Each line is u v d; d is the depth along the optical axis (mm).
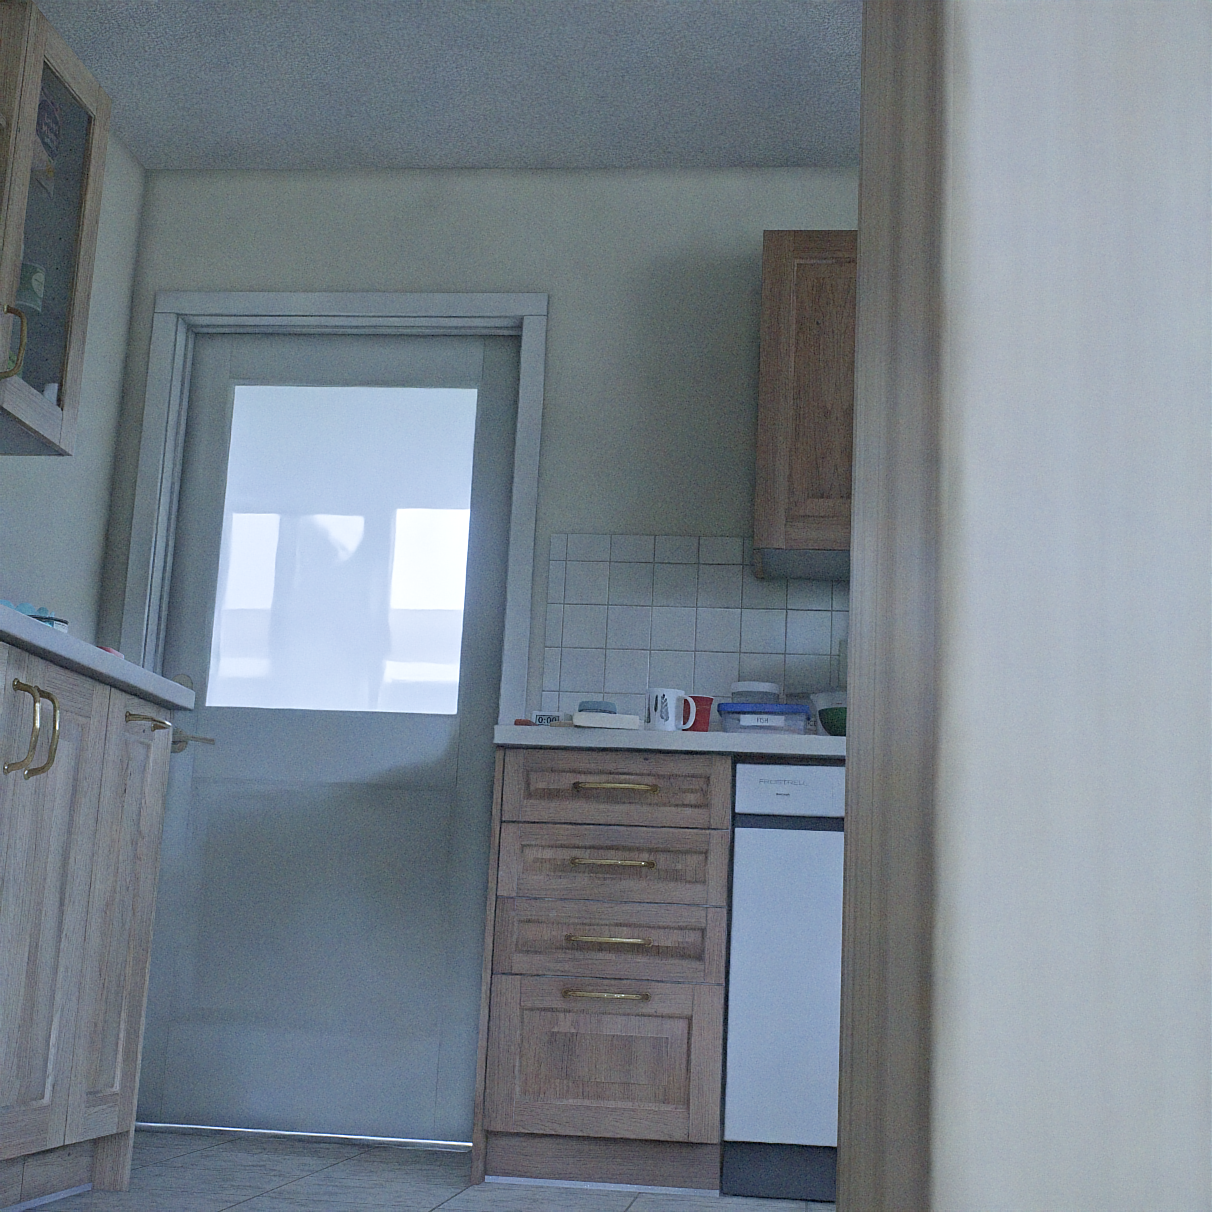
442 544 4587
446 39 4011
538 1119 3587
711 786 3681
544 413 4505
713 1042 3579
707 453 4437
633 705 4325
